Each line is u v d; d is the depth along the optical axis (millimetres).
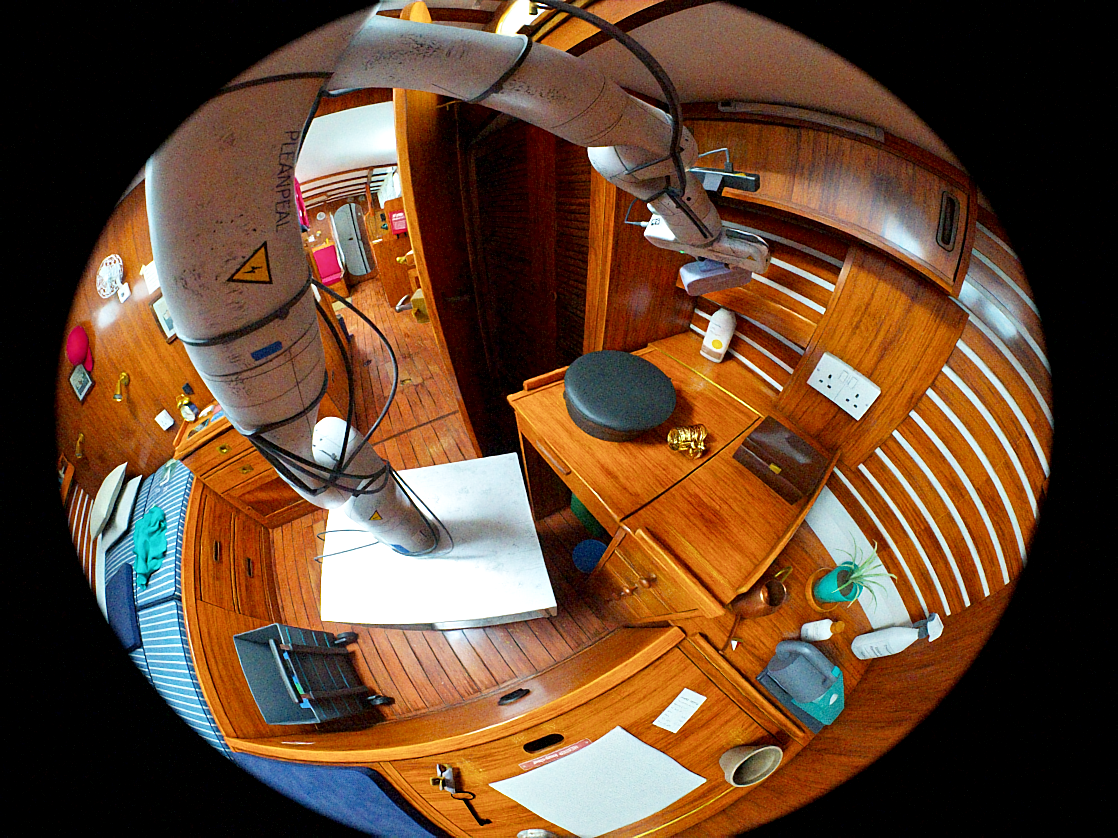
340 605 368
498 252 938
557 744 256
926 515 244
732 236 281
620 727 276
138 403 386
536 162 515
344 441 221
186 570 340
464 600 409
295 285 99
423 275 407
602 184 424
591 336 723
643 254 561
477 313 1232
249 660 326
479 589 426
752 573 315
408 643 755
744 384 662
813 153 168
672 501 432
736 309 570
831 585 365
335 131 608
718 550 364
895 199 108
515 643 794
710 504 423
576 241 591
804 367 484
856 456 425
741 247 287
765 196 297
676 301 737
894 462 336
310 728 281
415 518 409
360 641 720
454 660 726
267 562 852
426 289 428
